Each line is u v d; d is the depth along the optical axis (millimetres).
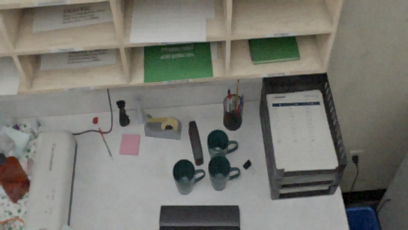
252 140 1799
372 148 2275
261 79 1821
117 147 1792
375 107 2036
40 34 1256
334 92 1941
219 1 1309
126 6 1305
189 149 1783
